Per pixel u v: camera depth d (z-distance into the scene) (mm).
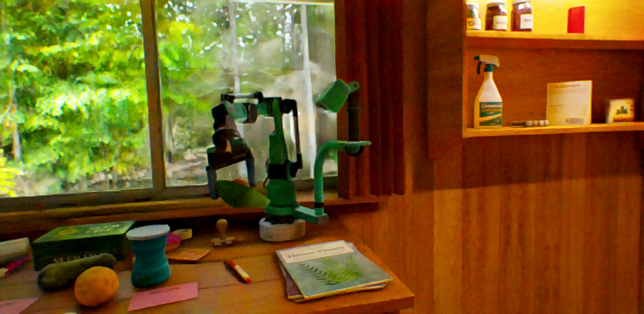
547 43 1386
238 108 797
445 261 1466
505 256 1532
